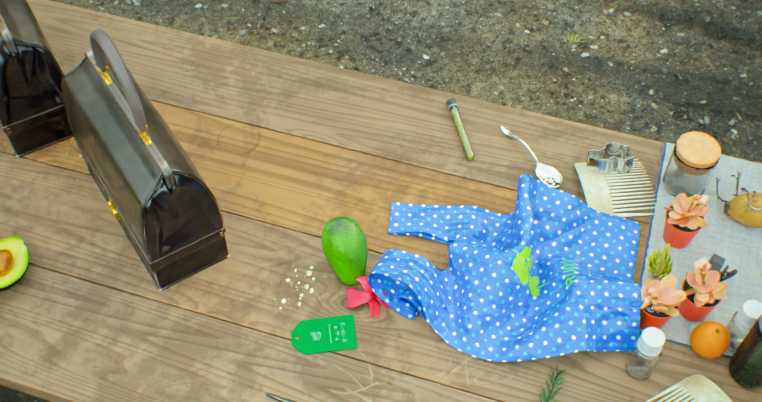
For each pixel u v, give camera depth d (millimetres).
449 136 1525
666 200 1444
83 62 1325
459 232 1394
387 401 1244
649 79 2672
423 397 1247
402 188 1461
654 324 1280
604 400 1244
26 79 1399
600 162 1443
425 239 1402
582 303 1261
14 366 1277
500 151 1506
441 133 1529
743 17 2829
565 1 2875
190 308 1331
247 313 1326
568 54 2735
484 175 1476
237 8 2859
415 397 1247
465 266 1320
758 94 2636
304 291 1348
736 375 1246
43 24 1689
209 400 1246
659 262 1329
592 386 1256
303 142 1518
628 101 2613
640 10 2849
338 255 1314
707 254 1383
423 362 1279
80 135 1355
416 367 1274
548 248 1383
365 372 1270
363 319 1319
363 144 1515
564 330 1250
